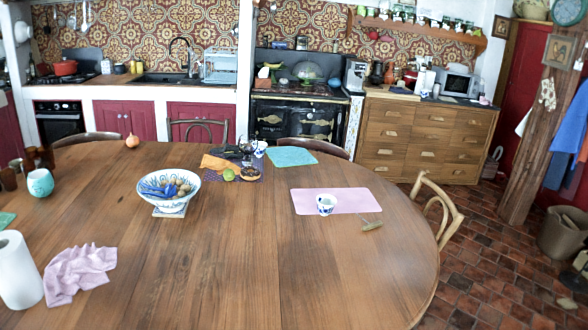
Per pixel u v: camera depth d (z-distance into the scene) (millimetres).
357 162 3111
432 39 3145
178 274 958
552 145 2238
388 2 2989
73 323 720
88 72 2934
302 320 844
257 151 1740
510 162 3438
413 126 2970
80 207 1203
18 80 2539
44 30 2792
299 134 2887
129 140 1719
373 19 2873
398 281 997
